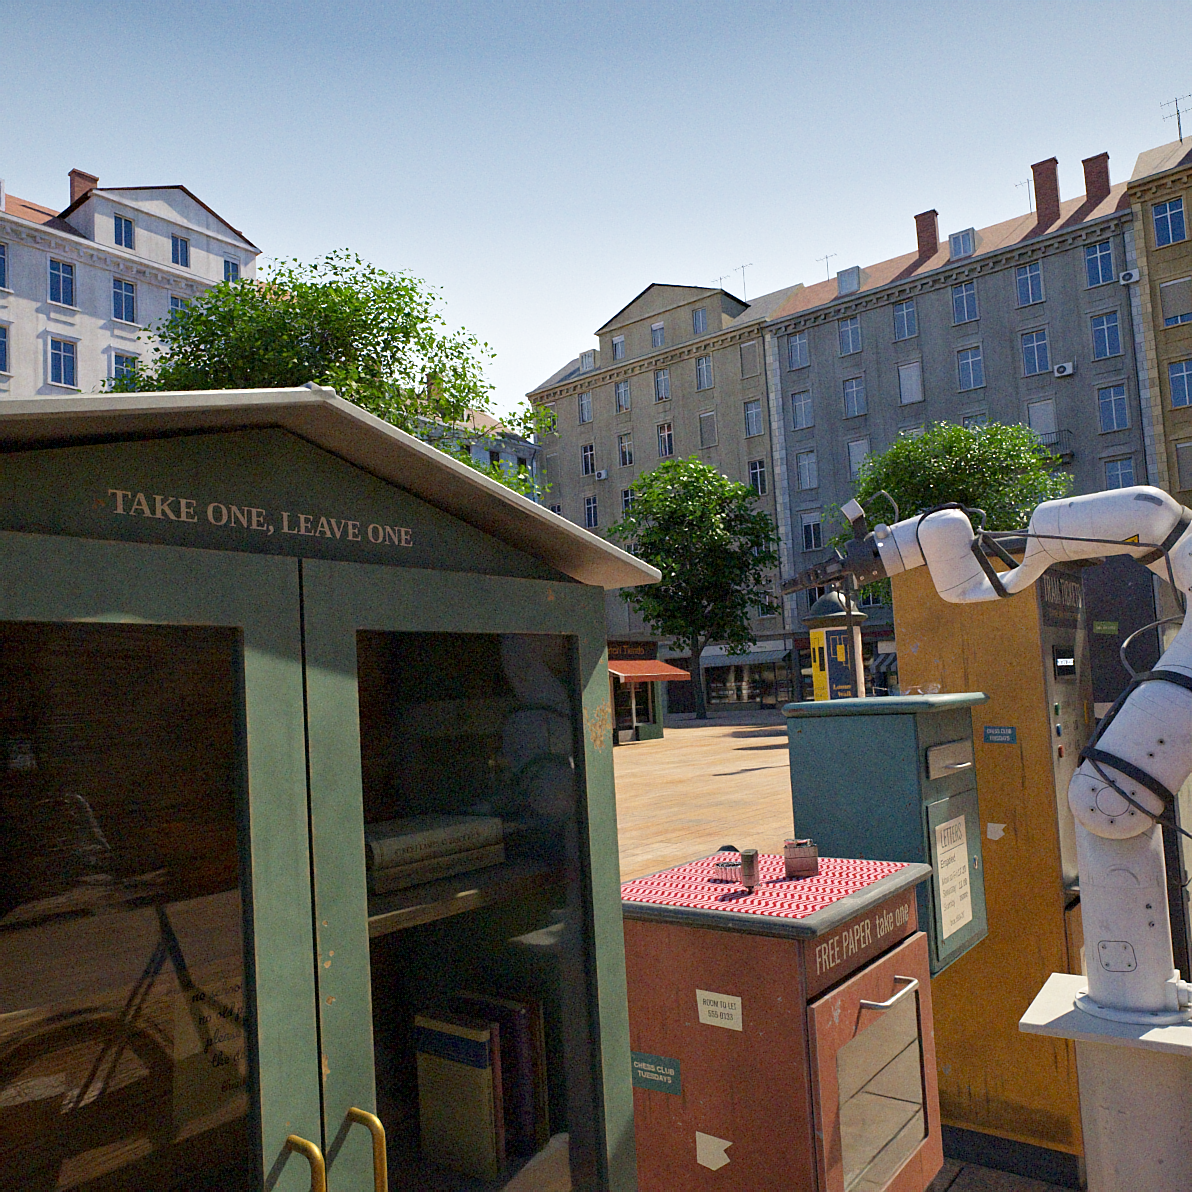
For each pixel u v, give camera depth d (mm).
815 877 1598
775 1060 1333
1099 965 1143
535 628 971
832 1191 1300
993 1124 2585
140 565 653
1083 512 1232
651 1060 1464
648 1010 1469
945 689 2688
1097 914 1144
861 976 1430
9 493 613
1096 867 1145
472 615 902
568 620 1014
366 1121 731
